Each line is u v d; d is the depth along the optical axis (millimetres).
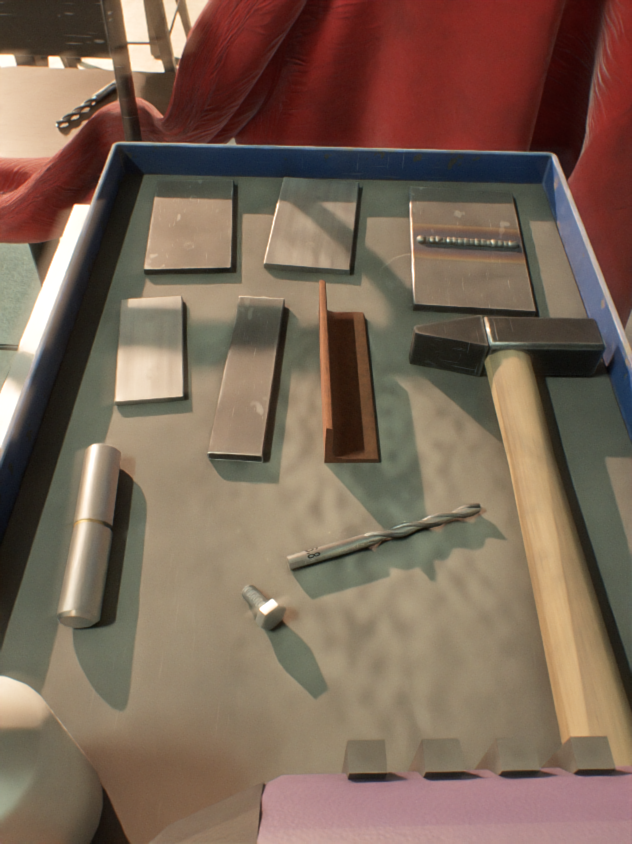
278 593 346
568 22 732
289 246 514
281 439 407
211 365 443
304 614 339
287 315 474
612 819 65
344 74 764
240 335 452
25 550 358
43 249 1347
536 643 332
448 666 325
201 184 562
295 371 441
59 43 689
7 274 1782
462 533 369
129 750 299
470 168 573
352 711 311
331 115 802
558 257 519
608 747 77
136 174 579
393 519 374
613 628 338
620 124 730
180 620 336
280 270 504
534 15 673
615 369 437
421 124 781
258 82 787
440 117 770
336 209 544
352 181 578
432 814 67
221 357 448
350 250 512
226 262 500
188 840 68
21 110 975
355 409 417
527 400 399
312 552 352
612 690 297
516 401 399
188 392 428
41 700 234
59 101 994
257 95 795
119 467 383
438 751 76
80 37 683
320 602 343
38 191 814
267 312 466
